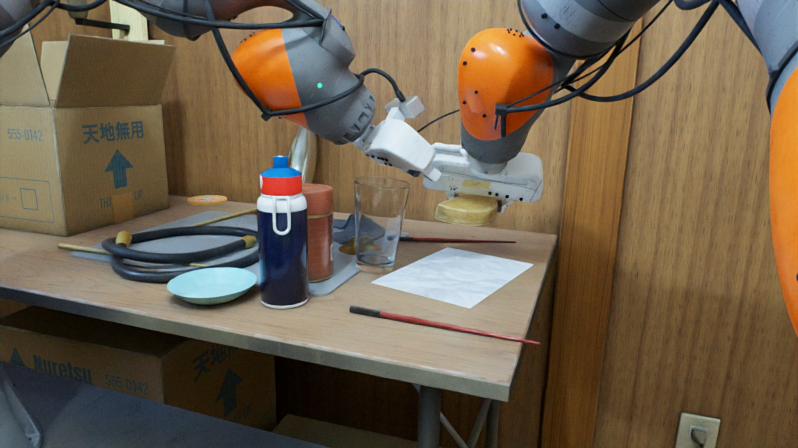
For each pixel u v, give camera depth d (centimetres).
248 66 73.8
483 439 133.9
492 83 71.4
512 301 76.9
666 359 115.2
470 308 74.2
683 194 107.3
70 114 101.2
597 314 116.4
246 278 79.5
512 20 110.8
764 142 100.8
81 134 103.9
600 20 57.4
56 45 131.5
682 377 114.9
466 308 74.1
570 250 115.4
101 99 106.8
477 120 77.6
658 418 118.5
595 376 119.4
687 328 112.5
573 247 115.0
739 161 102.8
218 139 140.5
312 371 146.5
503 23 111.5
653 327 114.7
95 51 99.8
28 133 100.2
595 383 119.8
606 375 120.3
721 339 110.7
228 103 137.2
